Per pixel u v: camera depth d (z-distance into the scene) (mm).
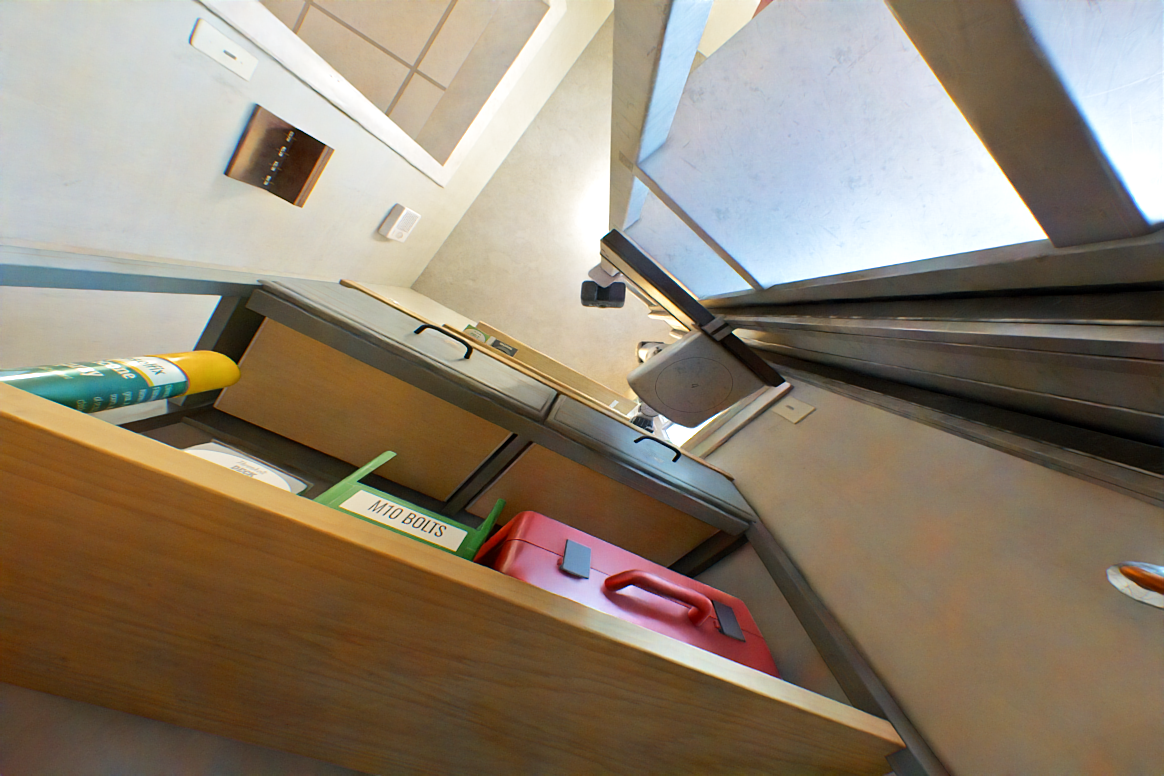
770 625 474
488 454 538
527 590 223
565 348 2203
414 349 467
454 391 472
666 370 504
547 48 1444
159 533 189
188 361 321
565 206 1894
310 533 189
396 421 516
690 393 518
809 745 273
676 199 323
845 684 330
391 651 228
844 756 280
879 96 293
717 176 316
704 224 331
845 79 289
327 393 498
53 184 669
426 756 280
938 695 315
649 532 599
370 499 269
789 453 693
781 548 549
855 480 538
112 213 768
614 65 211
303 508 195
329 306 448
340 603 210
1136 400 156
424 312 1741
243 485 189
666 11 154
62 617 215
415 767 287
